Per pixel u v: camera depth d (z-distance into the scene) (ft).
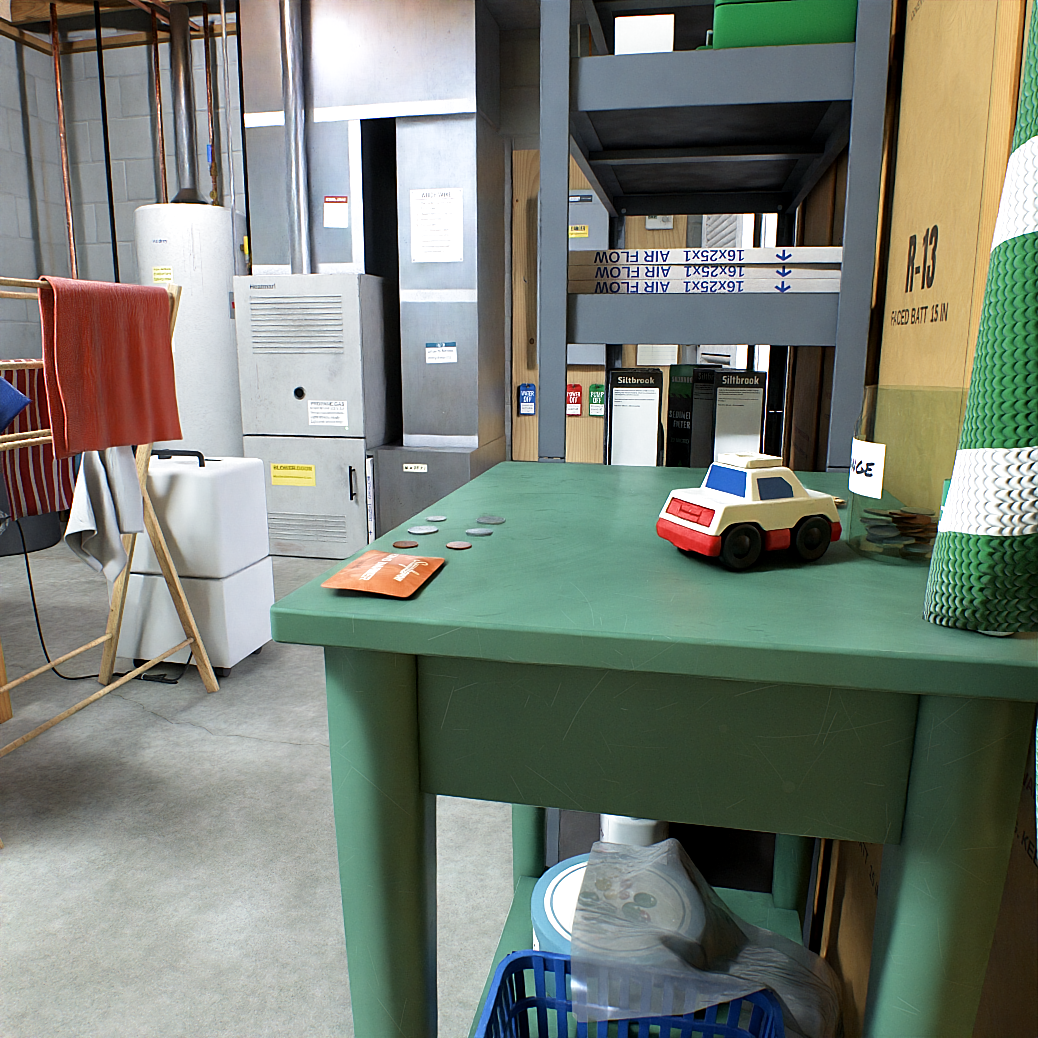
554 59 3.140
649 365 12.146
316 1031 3.471
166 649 7.171
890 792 1.470
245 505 7.208
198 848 4.761
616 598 1.567
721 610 1.497
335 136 10.366
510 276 12.370
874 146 2.975
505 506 2.448
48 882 4.419
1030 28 0.812
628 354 12.208
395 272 11.776
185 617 6.785
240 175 12.907
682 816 1.565
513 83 11.780
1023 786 1.655
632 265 3.410
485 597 1.572
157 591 7.062
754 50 3.014
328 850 4.762
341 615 1.480
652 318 3.299
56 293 4.882
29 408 5.830
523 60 11.672
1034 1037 1.509
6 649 7.847
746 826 1.542
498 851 4.766
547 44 3.133
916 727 1.437
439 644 1.449
